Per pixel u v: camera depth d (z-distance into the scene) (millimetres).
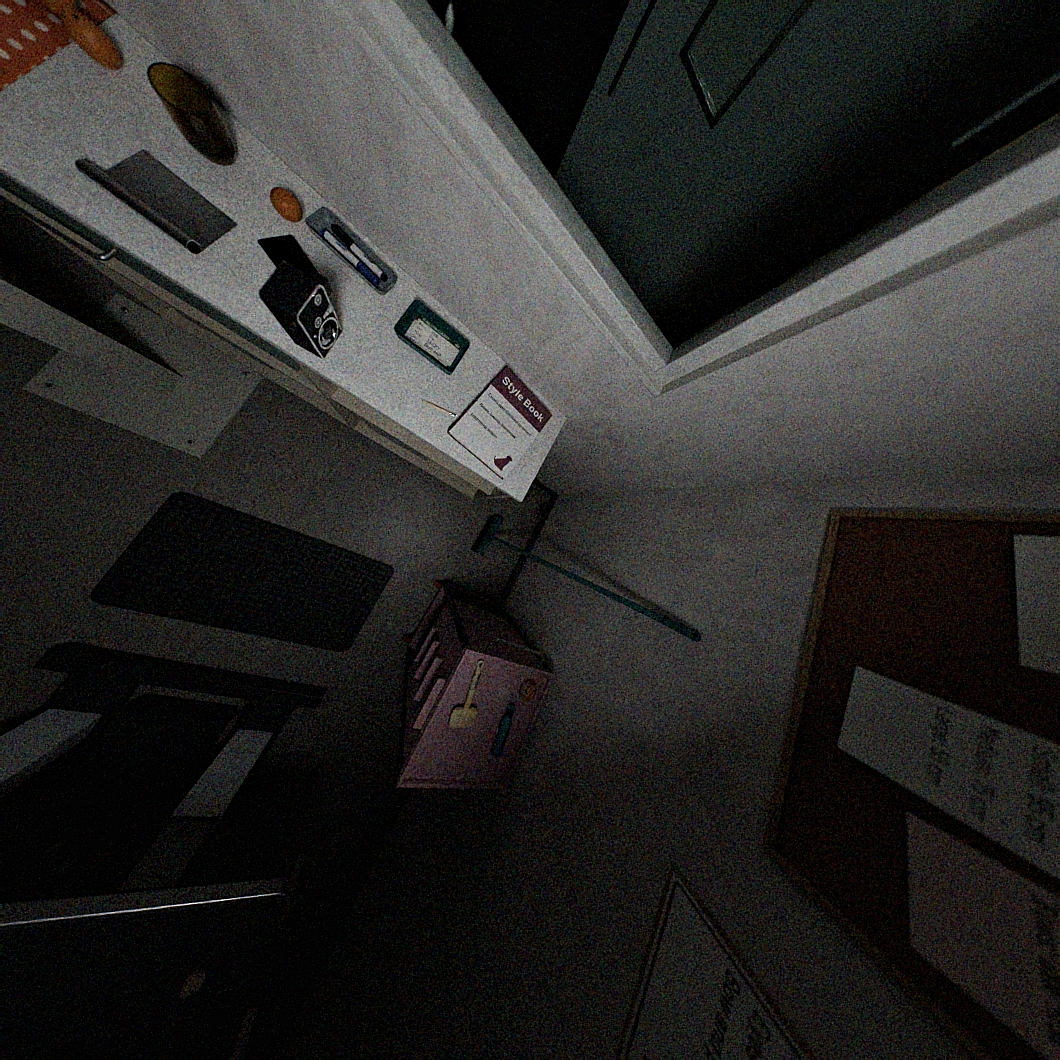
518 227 446
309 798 1241
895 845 338
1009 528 389
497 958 646
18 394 848
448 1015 665
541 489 1849
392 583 1401
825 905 351
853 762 394
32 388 854
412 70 353
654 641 747
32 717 869
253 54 396
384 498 1376
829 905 349
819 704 449
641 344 568
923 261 306
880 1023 296
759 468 689
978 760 324
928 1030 277
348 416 1094
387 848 1265
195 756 976
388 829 1335
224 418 1076
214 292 488
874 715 398
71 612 906
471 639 881
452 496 1548
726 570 691
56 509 888
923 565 436
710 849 468
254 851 1147
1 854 841
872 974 313
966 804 316
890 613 438
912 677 391
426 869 991
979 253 266
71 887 910
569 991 515
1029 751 304
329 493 1262
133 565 967
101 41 396
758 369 471
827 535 552
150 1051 485
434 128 379
